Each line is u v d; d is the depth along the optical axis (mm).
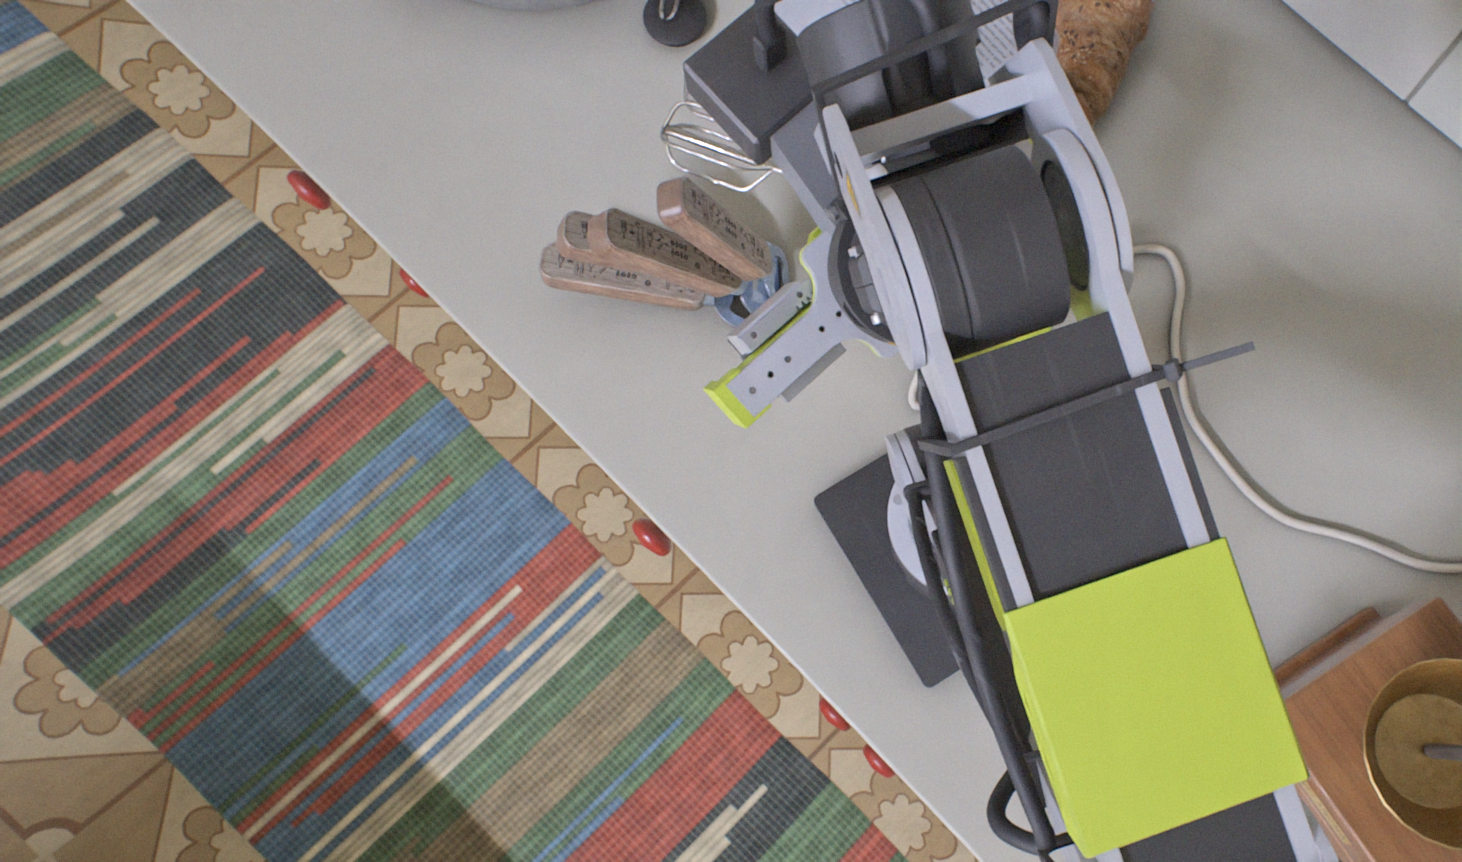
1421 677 585
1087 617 324
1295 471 732
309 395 1623
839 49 372
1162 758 325
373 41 792
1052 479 326
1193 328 753
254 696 1535
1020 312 327
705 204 646
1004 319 327
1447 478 732
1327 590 716
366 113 781
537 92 786
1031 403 326
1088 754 324
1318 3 777
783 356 475
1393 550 716
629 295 730
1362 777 595
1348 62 795
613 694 1536
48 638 1551
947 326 322
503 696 1536
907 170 379
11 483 1594
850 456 732
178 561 1572
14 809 1510
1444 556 721
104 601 1560
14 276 1656
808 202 461
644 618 1559
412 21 796
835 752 1526
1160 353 749
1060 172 334
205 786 1511
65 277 1656
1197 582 326
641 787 1511
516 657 1547
